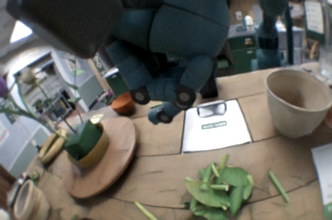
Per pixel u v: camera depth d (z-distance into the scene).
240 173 0.185
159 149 0.332
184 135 0.343
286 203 0.116
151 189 0.246
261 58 0.558
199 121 0.361
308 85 0.185
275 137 0.222
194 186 0.194
